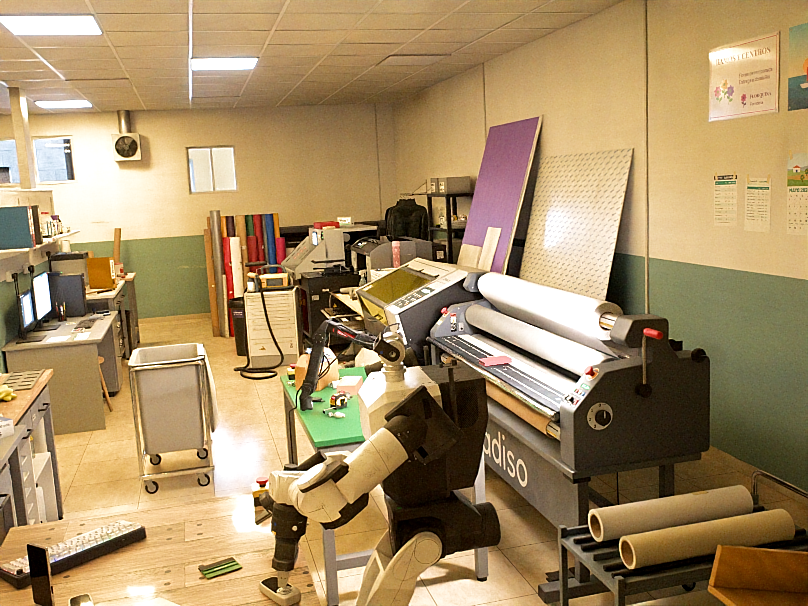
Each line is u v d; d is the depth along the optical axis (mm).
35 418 4111
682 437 3263
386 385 1979
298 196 11850
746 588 1394
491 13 5774
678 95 5080
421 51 7331
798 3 4036
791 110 4140
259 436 5999
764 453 4588
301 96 10475
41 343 6206
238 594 2038
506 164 7567
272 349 8266
